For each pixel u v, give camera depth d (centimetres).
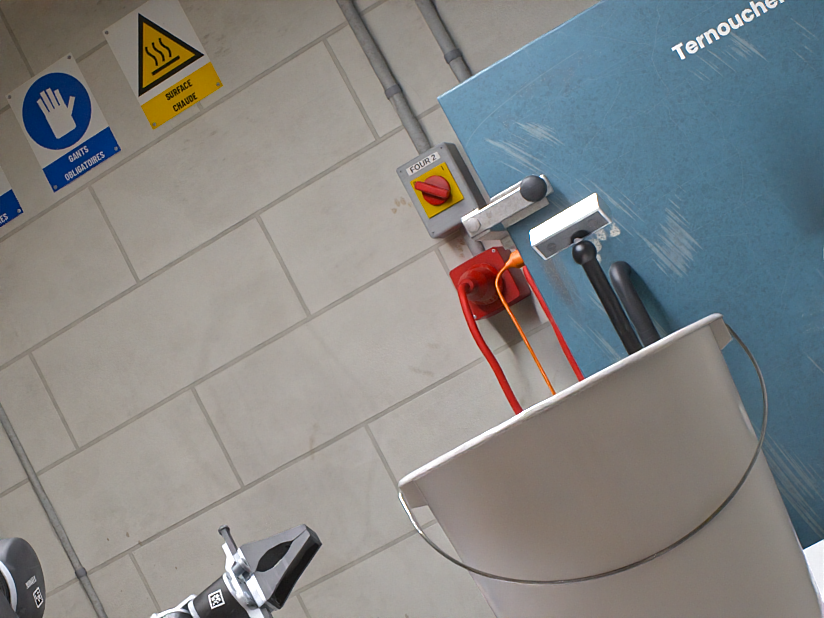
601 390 135.9
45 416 354.6
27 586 216.5
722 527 136.9
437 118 322.1
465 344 324.8
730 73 222.2
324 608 339.2
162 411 346.1
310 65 329.0
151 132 340.9
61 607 357.9
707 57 222.9
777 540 139.6
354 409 333.2
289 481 338.9
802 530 225.1
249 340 338.7
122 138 343.0
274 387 338.0
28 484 357.4
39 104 347.9
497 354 323.0
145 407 347.2
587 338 232.1
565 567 138.0
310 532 213.8
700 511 136.5
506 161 233.2
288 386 337.0
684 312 227.5
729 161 223.4
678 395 137.4
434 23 317.8
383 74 322.0
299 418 337.0
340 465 335.2
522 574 140.5
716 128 223.5
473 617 329.6
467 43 318.7
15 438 355.5
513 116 232.2
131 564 351.7
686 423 137.2
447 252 324.1
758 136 221.8
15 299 354.2
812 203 220.5
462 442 326.9
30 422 355.9
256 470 340.9
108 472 351.3
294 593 340.9
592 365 232.2
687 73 224.0
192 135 338.2
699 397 138.4
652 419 136.3
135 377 347.3
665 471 136.2
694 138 224.6
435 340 326.6
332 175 329.9
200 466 344.7
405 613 333.9
